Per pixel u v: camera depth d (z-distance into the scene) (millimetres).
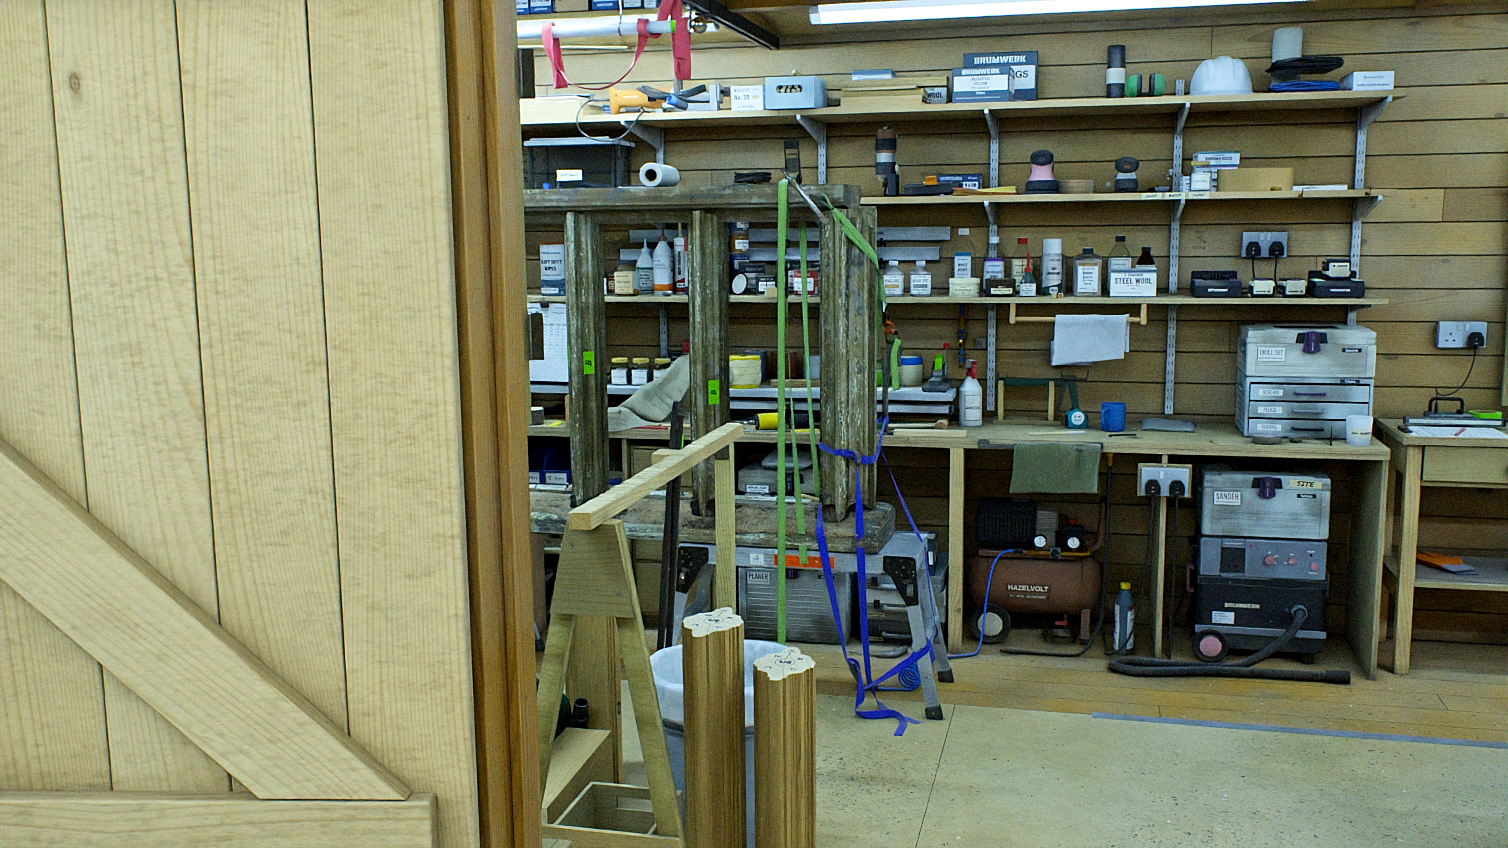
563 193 4237
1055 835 3334
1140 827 3373
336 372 1060
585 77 5272
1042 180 4580
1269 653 4471
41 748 1117
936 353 5095
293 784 1091
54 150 1043
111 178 1044
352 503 1076
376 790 1089
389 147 1033
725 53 5124
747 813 3104
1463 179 4572
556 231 5400
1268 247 4717
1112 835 3331
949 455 5140
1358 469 4684
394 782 1099
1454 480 4331
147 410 1071
